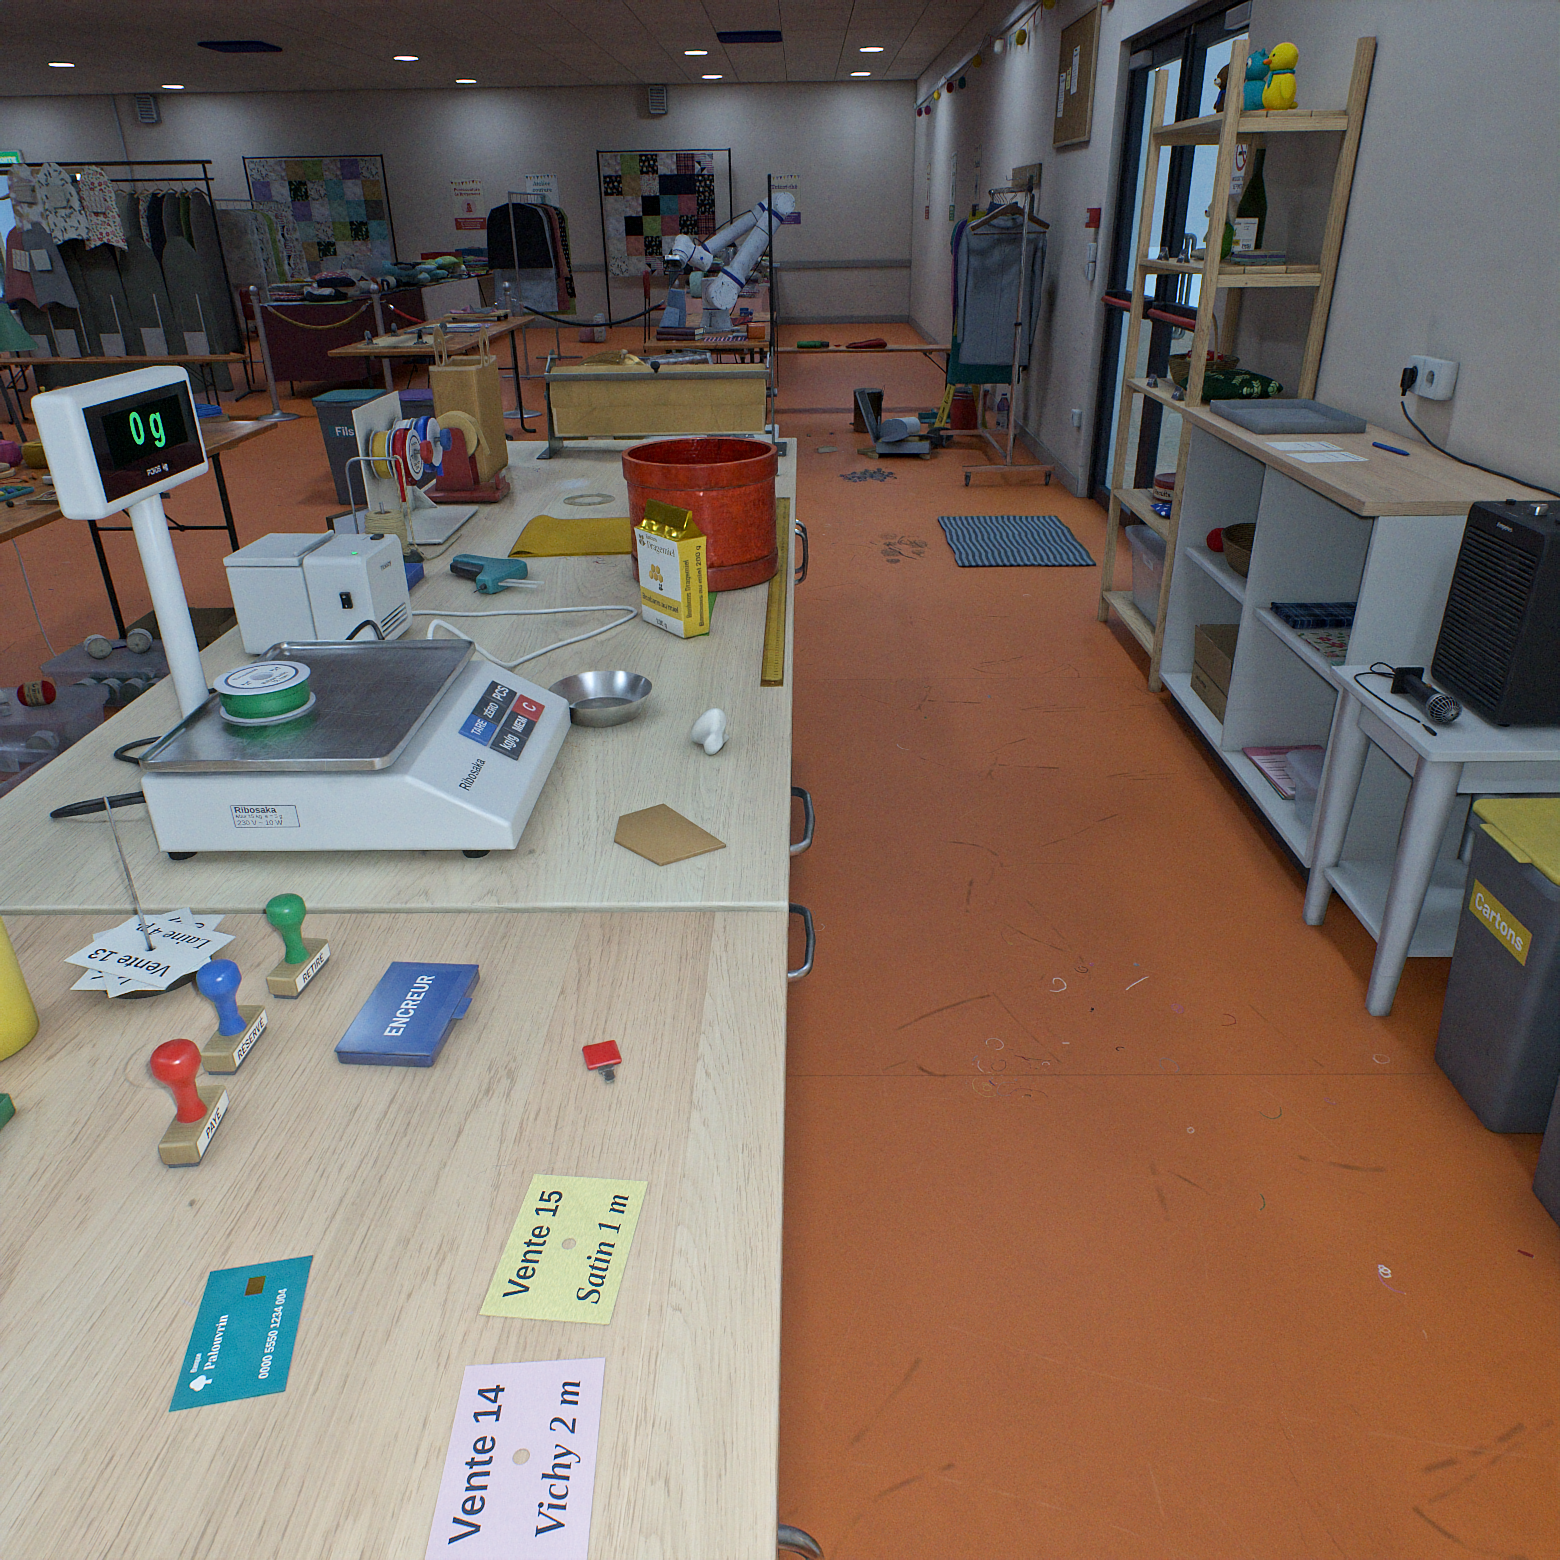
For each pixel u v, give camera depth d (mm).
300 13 9324
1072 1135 1986
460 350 6543
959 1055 2178
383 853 1065
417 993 850
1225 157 3110
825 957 2469
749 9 9479
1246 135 3723
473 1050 812
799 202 15438
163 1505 528
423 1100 767
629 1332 606
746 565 1779
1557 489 2296
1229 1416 1522
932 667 4017
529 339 14751
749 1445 549
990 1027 2251
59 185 9227
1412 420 2840
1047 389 7066
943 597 4737
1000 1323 1654
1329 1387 1557
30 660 4217
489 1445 550
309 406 9793
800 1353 1615
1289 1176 1895
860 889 2714
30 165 9537
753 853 1055
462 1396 573
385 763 999
